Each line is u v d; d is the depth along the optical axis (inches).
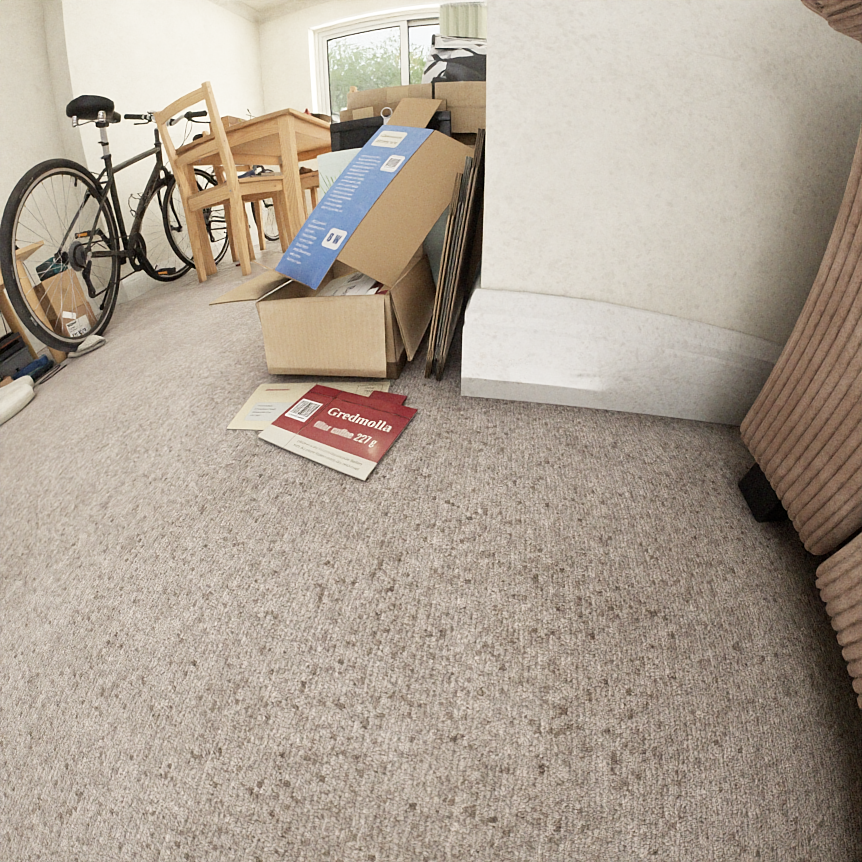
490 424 15.08
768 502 9.16
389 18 52.91
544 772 4.80
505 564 9.70
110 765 3.13
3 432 14.67
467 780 4.80
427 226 17.84
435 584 9.22
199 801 3.37
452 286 14.09
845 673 3.95
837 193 5.79
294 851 2.98
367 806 4.19
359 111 18.48
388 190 17.07
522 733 5.68
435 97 17.97
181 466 12.76
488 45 6.67
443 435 14.52
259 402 16.63
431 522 11.02
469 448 13.86
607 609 8.18
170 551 9.28
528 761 5.08
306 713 5.95
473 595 8.91
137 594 7.67
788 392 7.89
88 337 27.64
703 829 2.54
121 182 39.10
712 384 13.57
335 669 7.03
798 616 6.24
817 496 6.16
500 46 6.62
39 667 4.24
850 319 4.85
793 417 7.59
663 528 10.22
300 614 8.22
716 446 13.50
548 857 3.02
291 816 3.70
